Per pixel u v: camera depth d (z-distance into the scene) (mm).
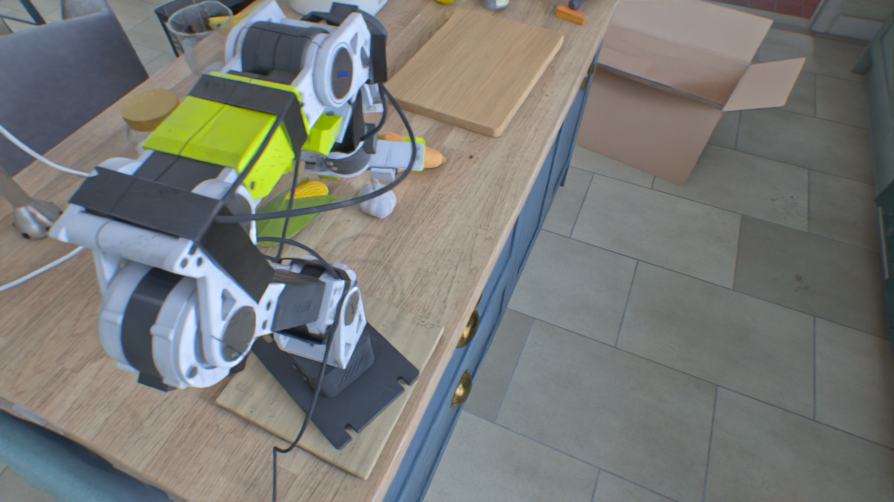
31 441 671
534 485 1391
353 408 571
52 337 652
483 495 1376
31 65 1515
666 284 1794
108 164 279
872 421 1491
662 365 1607
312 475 547
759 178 2116
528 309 1735
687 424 1490
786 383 1565
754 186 2088
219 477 546
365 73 404
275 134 313
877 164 2128
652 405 1526
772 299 1752
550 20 1132
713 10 2028
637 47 2171
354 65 381
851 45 2735
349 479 544
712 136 2283
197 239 249
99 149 876
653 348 1641
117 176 272
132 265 301
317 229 761
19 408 879
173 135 299
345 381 577
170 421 584
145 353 286
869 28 2718
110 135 899
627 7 2147
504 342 1659
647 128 2000
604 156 2207
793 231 1938
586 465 1422
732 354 1626
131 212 260
